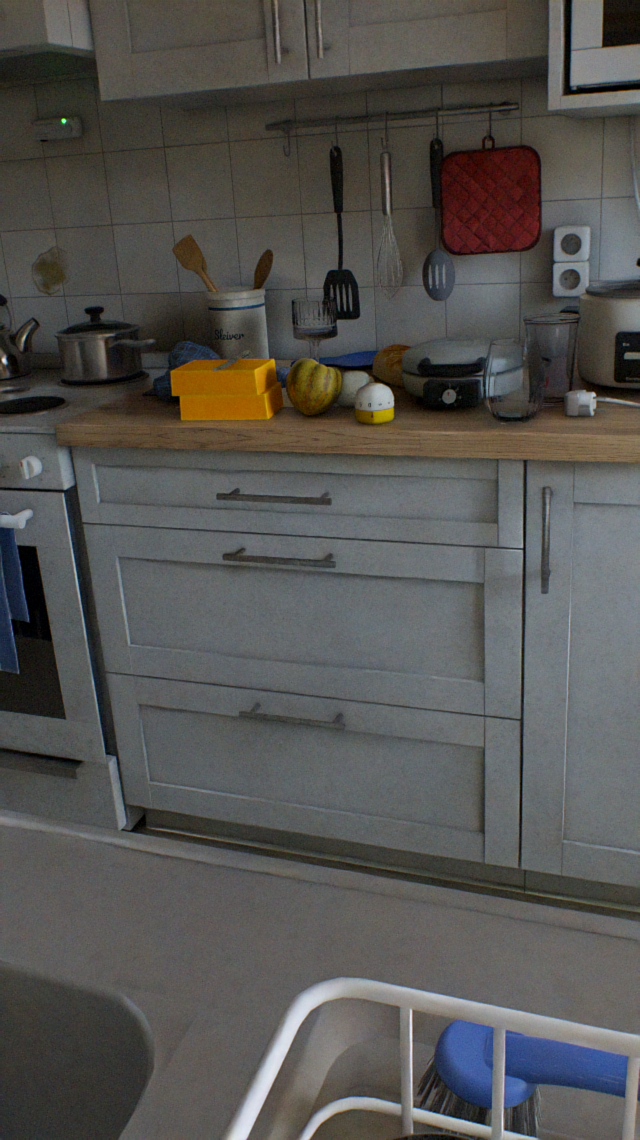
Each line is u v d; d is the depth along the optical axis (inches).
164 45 67.73
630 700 62.79
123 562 72.16
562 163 73.43
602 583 60.67
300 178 80.27
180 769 77.44
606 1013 17.84
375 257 80.54
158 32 67.55
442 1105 16.51
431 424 60.74
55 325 92.73
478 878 74.41
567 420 59.58
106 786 78.91
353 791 72.60
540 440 57.07
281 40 64.77
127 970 19.58
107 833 23.59
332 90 73.66
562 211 74.61
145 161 84.11
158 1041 17.90
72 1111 20.71
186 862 22.64
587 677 63.22
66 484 69.91
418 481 62.31
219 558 68.92
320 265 82.29
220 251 84.75
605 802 65.99
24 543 72.39
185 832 82.61
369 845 76.74
